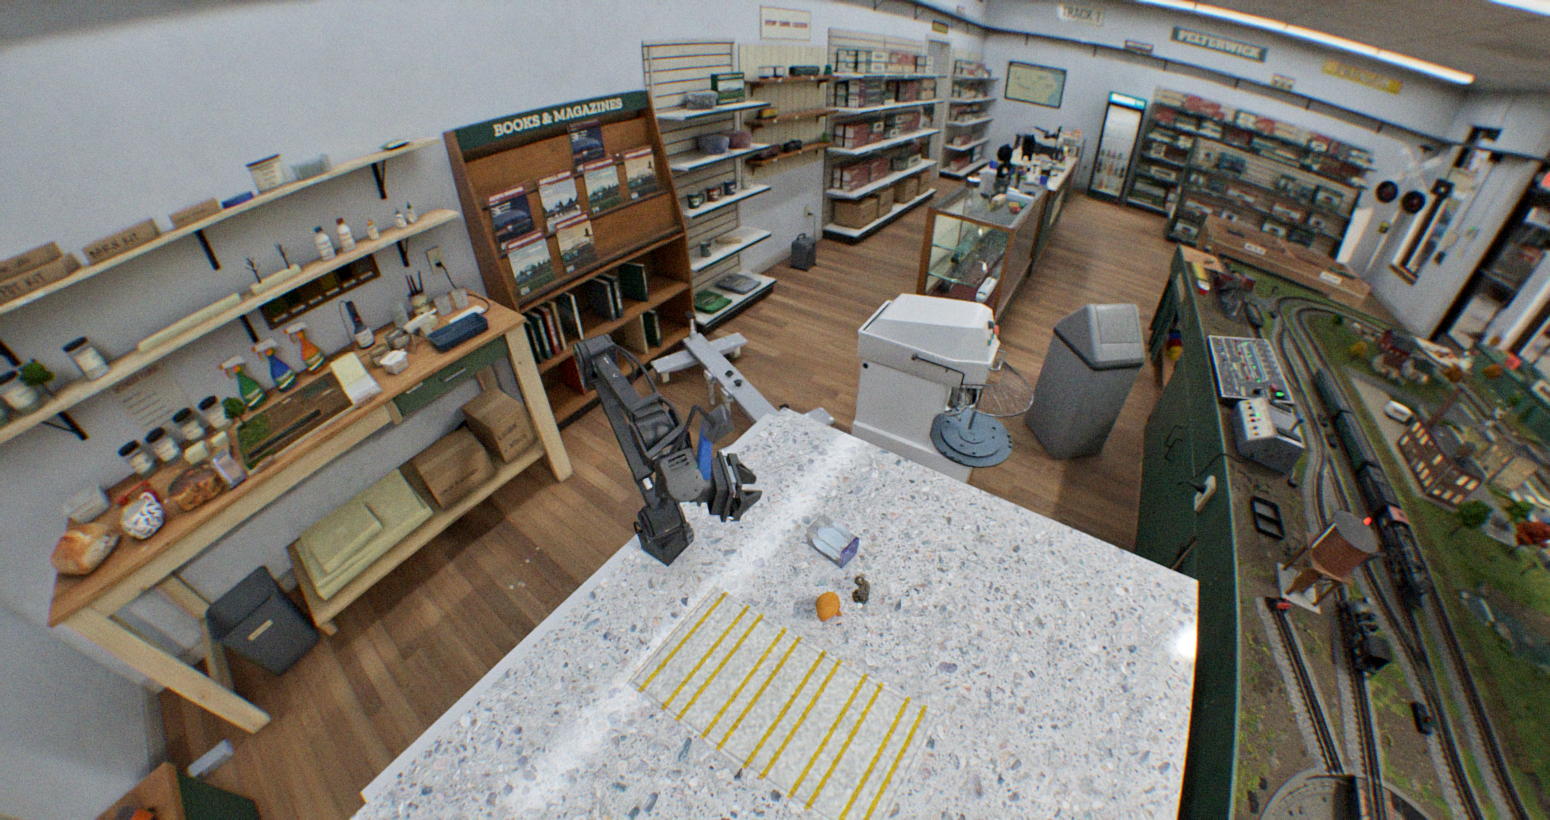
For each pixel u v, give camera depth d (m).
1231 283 2.327
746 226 3.924
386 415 1.511
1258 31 4.759
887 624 1.020
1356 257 5.300
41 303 0.772
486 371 2.398
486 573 1.950
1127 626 0.971
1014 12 6.668
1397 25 2.597
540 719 0.828
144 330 1.053
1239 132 5.579
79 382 0.875
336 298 1.658
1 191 0.623
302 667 1.474
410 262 1.896
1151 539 1.816
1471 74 2.868
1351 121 4.539
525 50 1.929
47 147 0.684
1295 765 0.657
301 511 1.742
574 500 2.304
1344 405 1.458
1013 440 2.655
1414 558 0.887
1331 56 4.313
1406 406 1.599
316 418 1.327
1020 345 3.443
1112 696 0.848
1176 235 5.667
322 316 1.628
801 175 4.298
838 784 0.760
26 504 0.811
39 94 0.629
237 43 1.007
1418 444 1.259
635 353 3.131
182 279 1.122
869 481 1.351
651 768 0.776
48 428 0.845
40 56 0.601
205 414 1.302
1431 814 0.507
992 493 2.356
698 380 3.071
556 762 0.766
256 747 1.189
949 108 6.826
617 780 0.753
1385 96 4.095
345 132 1.448
